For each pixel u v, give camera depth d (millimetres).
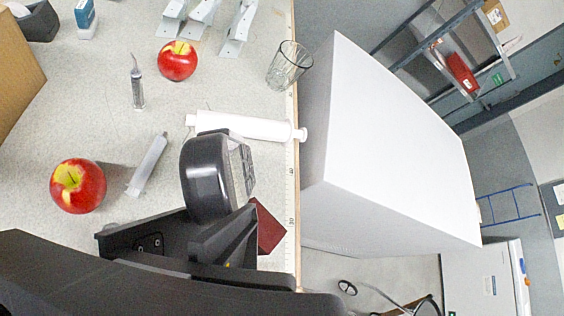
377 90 681
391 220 579
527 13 881
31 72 212
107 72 315
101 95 300
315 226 768
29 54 195
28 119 226
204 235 60
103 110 295
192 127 366
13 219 183
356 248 1063
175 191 317
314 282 1331
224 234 75
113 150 287
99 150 276
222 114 356
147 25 386
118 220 262
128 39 354
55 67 266
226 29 463
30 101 230
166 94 361
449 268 1957
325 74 626
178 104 367
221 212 94
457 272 1864
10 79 178
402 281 1721
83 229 233
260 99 461
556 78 1368
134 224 62
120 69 330
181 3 353
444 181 723
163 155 326
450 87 1642
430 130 814
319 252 1429
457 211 711
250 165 210
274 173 414
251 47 509
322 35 1346
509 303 1314
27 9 217
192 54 341
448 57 1384
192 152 92
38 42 256
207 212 93
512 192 1760
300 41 1400
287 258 366
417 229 623
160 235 75
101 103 296
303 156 551
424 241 754
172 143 339
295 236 390
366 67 709
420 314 783
